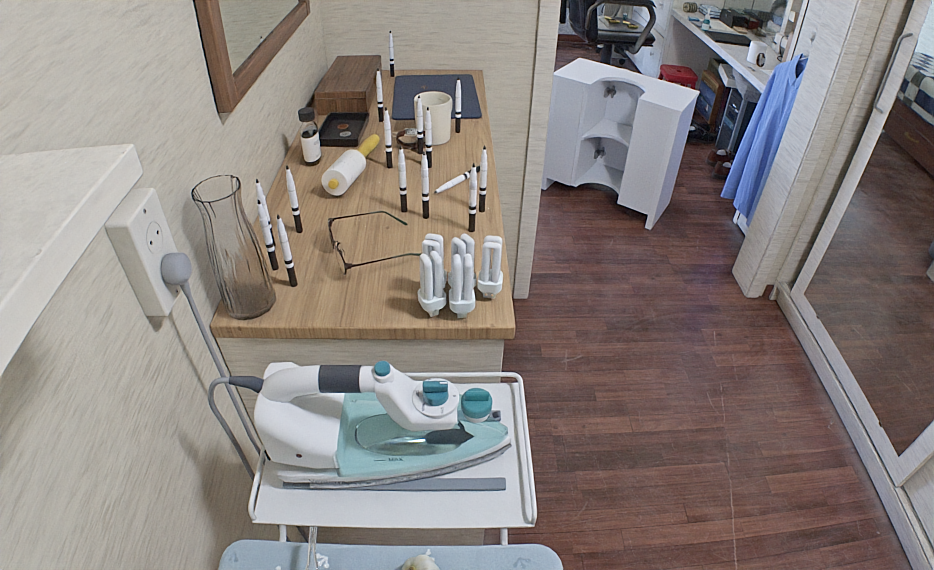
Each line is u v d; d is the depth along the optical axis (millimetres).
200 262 754
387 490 639
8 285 202
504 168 1787
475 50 1523
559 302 2145
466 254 745
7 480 360
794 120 1786
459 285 753
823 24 1560
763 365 1910
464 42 1506
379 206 1011
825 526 1430
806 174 1786
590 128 2528
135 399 571
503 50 1524
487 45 1513
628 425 1723
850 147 1694
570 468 1607
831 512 1463
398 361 841
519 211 1900
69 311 457
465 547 575
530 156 1743
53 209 245
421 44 1507
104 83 496
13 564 352
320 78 1458
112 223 514
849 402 1649
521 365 1906
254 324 782
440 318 800
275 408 576
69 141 448
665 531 1450
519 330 2030
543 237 2456
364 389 576
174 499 646
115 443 525
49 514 407
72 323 461
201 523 719
